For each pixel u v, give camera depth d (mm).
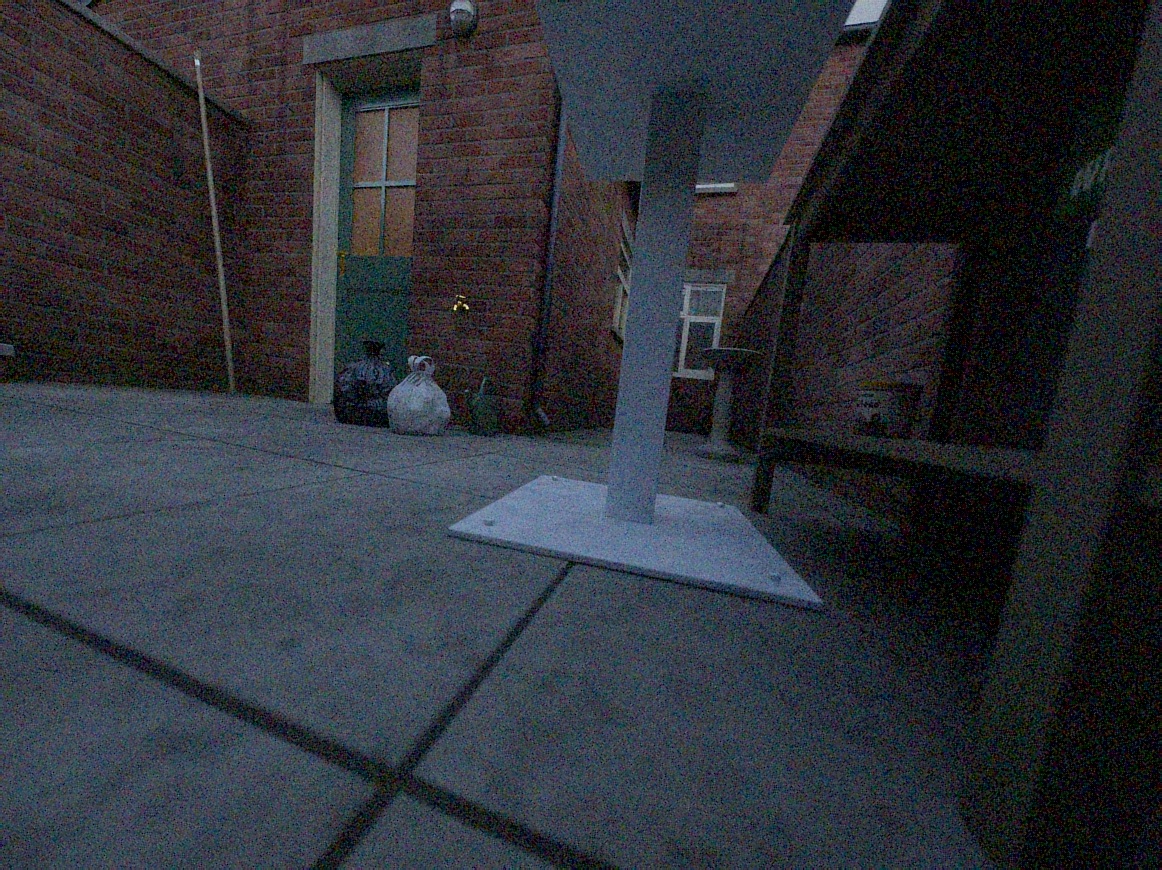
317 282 2820
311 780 226
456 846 202
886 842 232
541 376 2430
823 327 2141
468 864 195
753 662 392
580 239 3022
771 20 555
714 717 312
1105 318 203
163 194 2448
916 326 1221
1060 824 206
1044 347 449
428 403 1811
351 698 285
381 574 472
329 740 252
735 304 6089
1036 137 687
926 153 757
